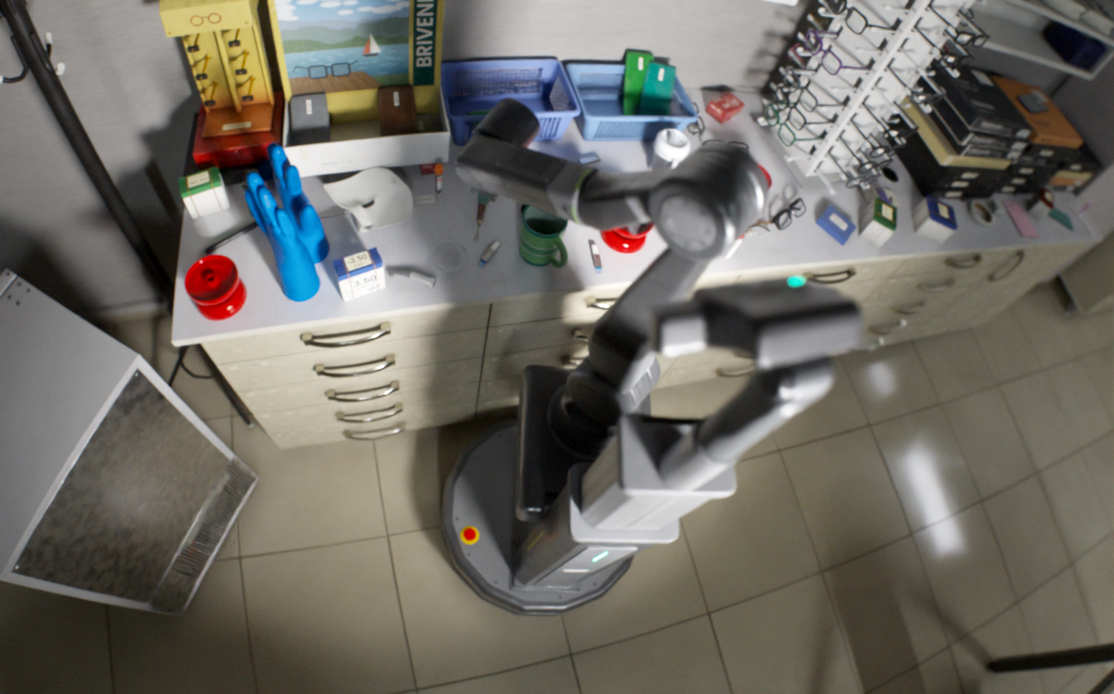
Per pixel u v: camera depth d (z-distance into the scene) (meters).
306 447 1.761
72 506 0.867
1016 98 1.541
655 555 1.807
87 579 0.959
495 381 1.582
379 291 1.113
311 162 1.133
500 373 1.544
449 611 1.619
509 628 1.627
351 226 1.171
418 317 1.194
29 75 0.956
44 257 1.429
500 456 1.615
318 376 1.306
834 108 1.276
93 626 1.358
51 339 0.913
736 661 1.684
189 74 1.133
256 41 1.010
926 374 2.369
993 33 1.395
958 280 1.823
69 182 1.248
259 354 1.154
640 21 1.354
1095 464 2.347
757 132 1.564
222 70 1.054
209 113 1.123
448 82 1.347
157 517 1.173
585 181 0.697
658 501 0.676
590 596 1.481
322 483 1.720
